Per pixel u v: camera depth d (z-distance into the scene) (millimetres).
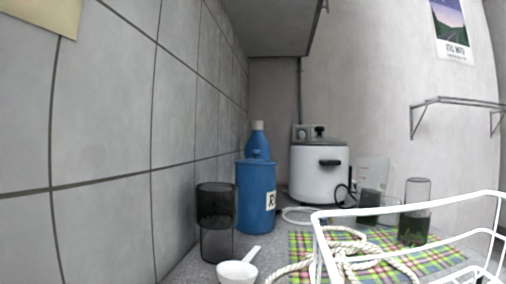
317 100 986
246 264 309
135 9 220
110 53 187
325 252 125
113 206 191
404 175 854
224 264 305
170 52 311
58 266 113
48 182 116
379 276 249
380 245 342
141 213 239
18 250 79
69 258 126
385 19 909
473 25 719
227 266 307
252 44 890
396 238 351
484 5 1226
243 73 920
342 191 637
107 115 187
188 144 383
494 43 1175
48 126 119
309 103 994
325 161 604
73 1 130
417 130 845
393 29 896
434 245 166
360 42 943
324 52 987
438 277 185
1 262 61
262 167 469
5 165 79
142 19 236
